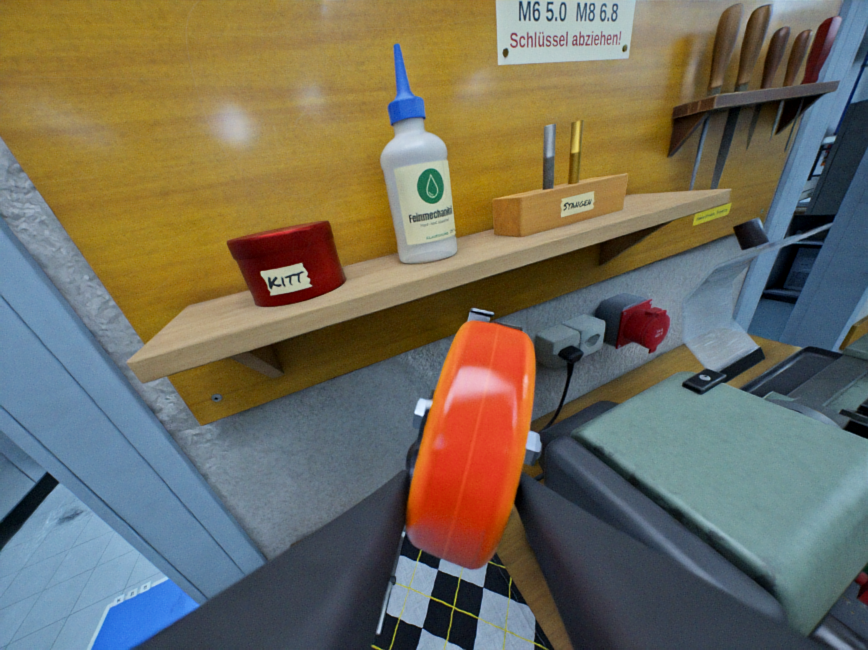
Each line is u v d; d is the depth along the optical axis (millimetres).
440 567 406
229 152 255
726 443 235
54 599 1304
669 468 225
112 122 222
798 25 483
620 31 360
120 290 259
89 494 318
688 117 432
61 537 1586
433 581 393
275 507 438
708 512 194
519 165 371
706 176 528
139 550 364
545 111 359
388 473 508
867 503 189
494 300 435
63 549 1519
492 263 256
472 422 86
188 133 241
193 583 414
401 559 423
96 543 1518
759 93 427
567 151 392
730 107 431
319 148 280
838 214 1251
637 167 453
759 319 2306
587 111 383
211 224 268
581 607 52
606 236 301
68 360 270
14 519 1753
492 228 389
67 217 231
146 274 263
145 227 251
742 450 228
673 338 743
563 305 532
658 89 416
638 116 419
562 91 359
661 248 552
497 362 96
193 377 309
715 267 699
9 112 202
